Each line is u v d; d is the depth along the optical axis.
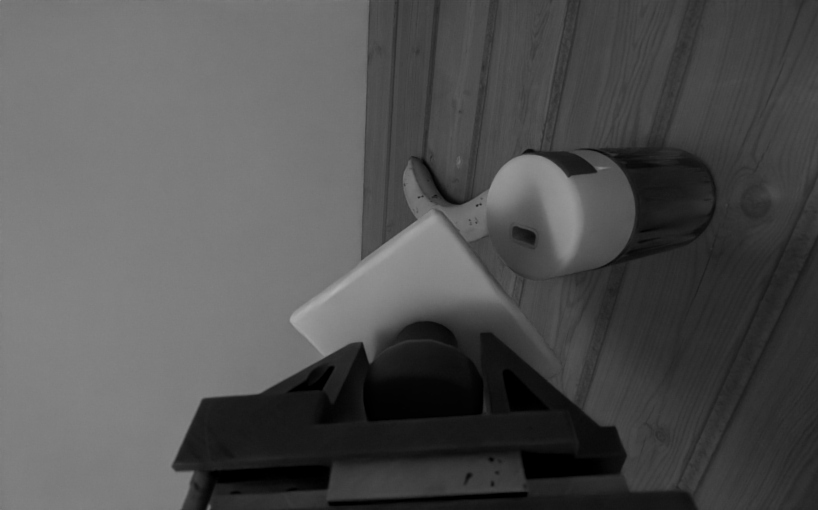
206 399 0.102
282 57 0.467
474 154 0.375
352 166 0.561
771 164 0.198
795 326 0.198
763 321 0.209
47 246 0.416
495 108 0.345
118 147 0.417
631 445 0.282
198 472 0.092
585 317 0.299
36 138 0.382
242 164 0.486
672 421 0.255
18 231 0.399
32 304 0.426
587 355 0.302
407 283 0.145
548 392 0.122
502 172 0.192
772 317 0.206
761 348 0.211
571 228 0.164
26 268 0.413
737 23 0.201
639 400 0.272
